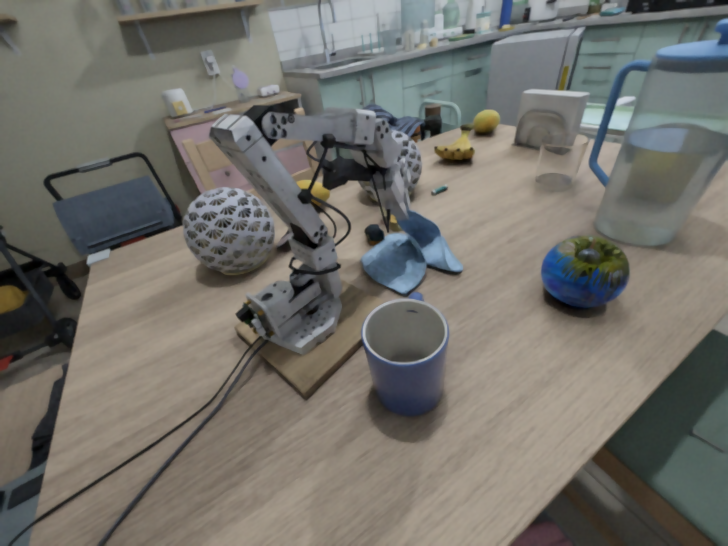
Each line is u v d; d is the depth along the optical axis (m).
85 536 0.267
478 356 0.352
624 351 0.333
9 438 0.678
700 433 0.503
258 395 0.351
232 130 0.238
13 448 0.658
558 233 0.511
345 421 0.315
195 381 0.378
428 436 0.293
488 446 0.279
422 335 0.327
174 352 0.420
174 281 0.554
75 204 1.416
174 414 0.347
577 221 0.530
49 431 0.648
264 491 0.276
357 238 0.583
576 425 0.283
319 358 0.363
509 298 0.414
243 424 0.327
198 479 0.291
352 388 0.342
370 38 2.201
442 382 0.297
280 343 0.380
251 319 0.349
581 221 0.528
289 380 0.349
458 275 0.464
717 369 0.579
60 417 0.364
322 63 2.133
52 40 1.514
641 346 0.335
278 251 0.585
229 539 0.252
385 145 0.358
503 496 0.250
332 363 0.355
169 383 0.381
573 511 0.797
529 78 1.867
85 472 0.310
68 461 0.321
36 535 0.273
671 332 0.343
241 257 0.499
